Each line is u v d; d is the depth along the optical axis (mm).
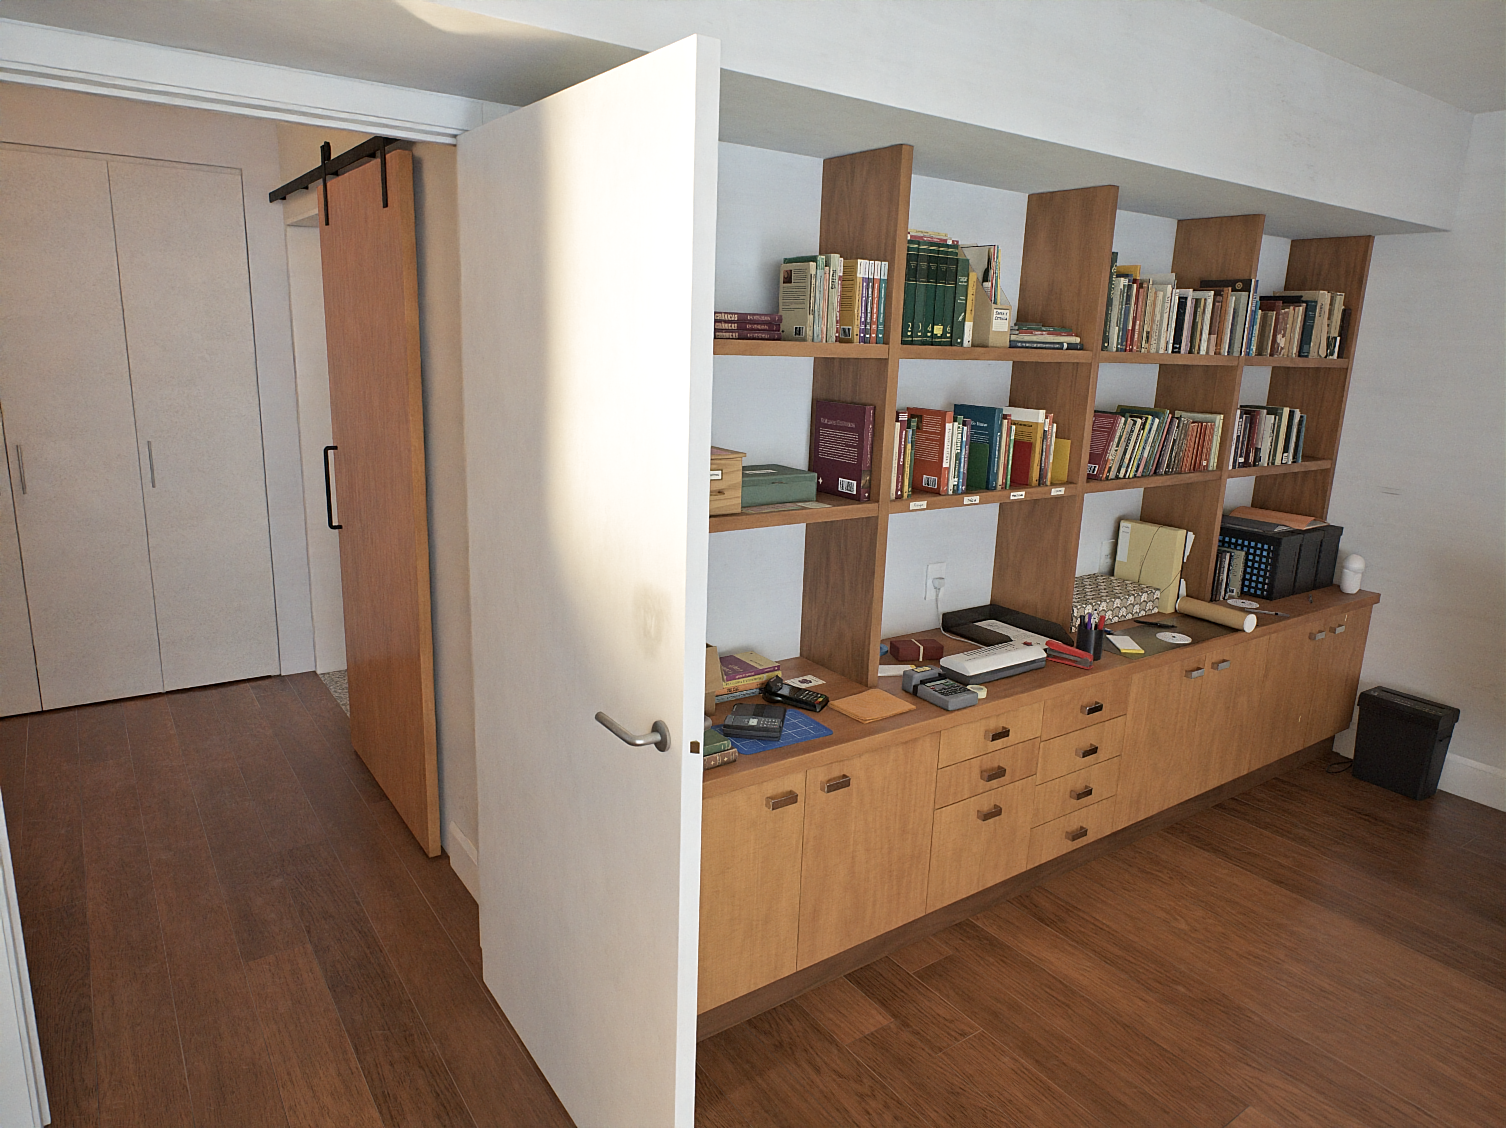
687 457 1419
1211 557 3626
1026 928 2843
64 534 4024
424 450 2896
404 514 2919
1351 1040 2426
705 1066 2264
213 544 4353
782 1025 2407
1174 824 3496
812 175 2615
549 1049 2160
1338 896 3069
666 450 1467
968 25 2076
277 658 4610
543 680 1968
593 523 1702
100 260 3908
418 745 3056
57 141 3754
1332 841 3415
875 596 2638
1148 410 3348
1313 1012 2524
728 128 2278
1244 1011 2519
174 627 4330
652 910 1665
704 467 1438
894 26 1964
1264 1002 2556
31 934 2654
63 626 4087
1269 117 2799
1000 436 2848
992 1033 2406
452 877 2999
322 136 3527
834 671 2806
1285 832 3467
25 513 3934
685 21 1701
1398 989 2628
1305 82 2871
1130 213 3432
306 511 4496
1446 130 3455
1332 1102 2223
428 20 1544
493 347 2008
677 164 1361
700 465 1433
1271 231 3848
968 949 2735
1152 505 3797
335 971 2547
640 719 1629
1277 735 3724
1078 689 2843
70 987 2452
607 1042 1886
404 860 3084
